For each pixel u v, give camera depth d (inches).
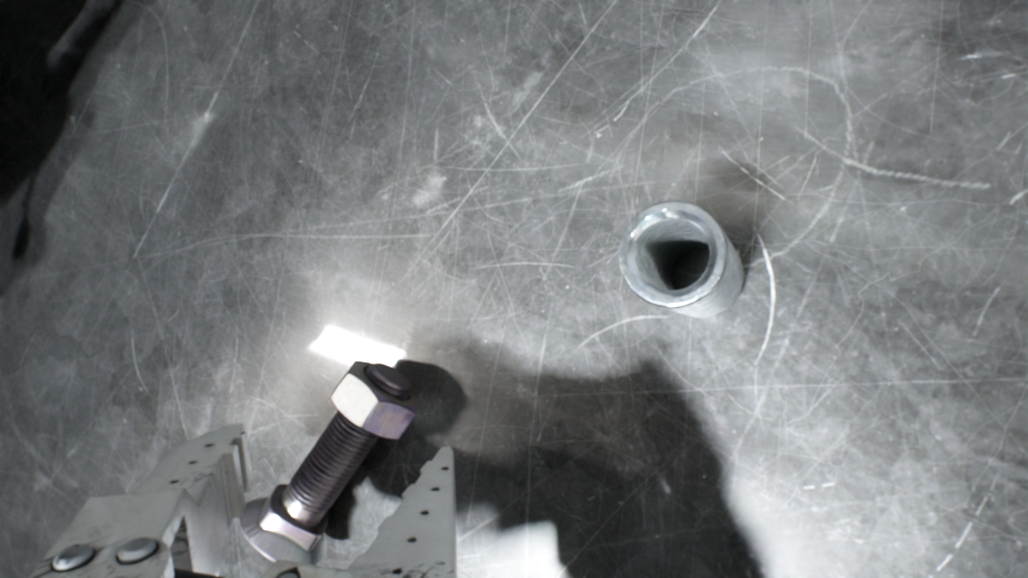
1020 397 5.72
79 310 10.21
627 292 7.08
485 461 7.49
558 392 7.25
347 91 8.73
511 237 7.65
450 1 8.28
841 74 6.51
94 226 10.28
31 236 10.81
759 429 6.46
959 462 5.83
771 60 6.77
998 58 6.03
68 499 9.89
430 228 8.06
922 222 6.12
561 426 7.20
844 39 6.53
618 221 7.19
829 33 6.59
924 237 6.11
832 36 6.58
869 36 6.45
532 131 7.68
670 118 7.10
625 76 7.33
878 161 6.31
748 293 6.63
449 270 7.90
